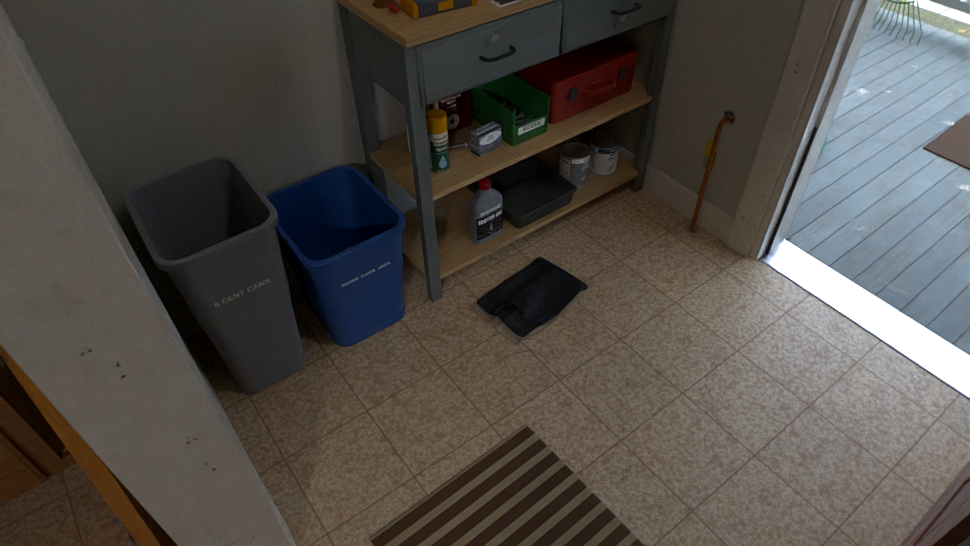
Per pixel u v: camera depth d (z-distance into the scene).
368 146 1.932
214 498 1.177
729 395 1.800
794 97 1.794
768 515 1.547
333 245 2.072
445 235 2.155
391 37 1.488
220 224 1.768
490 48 1.604
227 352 1.658
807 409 1.762
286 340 1.760
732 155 2.082
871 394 1.794
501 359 1.902
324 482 1.625
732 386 1.822
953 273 2.137
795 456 1.660
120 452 0.975
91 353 0.848
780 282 2.116
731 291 2.090
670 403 1.784
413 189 1.817
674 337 1.954
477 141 1.894
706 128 2.121
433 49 1.500
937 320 1.988
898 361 1.875
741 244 2.195
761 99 1.902
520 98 2.065
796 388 1.813
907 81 3.093
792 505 1.564
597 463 1.656
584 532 1.522
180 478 1.090
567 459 1.665
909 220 2.338
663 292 2.090
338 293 1.749
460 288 2.114
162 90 1.528
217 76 1.592
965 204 2.402
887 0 3.447
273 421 1.756
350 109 1.889
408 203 2.257
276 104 1.734
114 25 1.387
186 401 1.000
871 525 1.523
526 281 2.103
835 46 1.651
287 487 1.616
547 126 2.011
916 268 2.157
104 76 1.432
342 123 1.900
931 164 2.591
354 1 1.595
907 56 3.286
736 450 1.676
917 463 1.638
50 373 0.826
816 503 1.567
